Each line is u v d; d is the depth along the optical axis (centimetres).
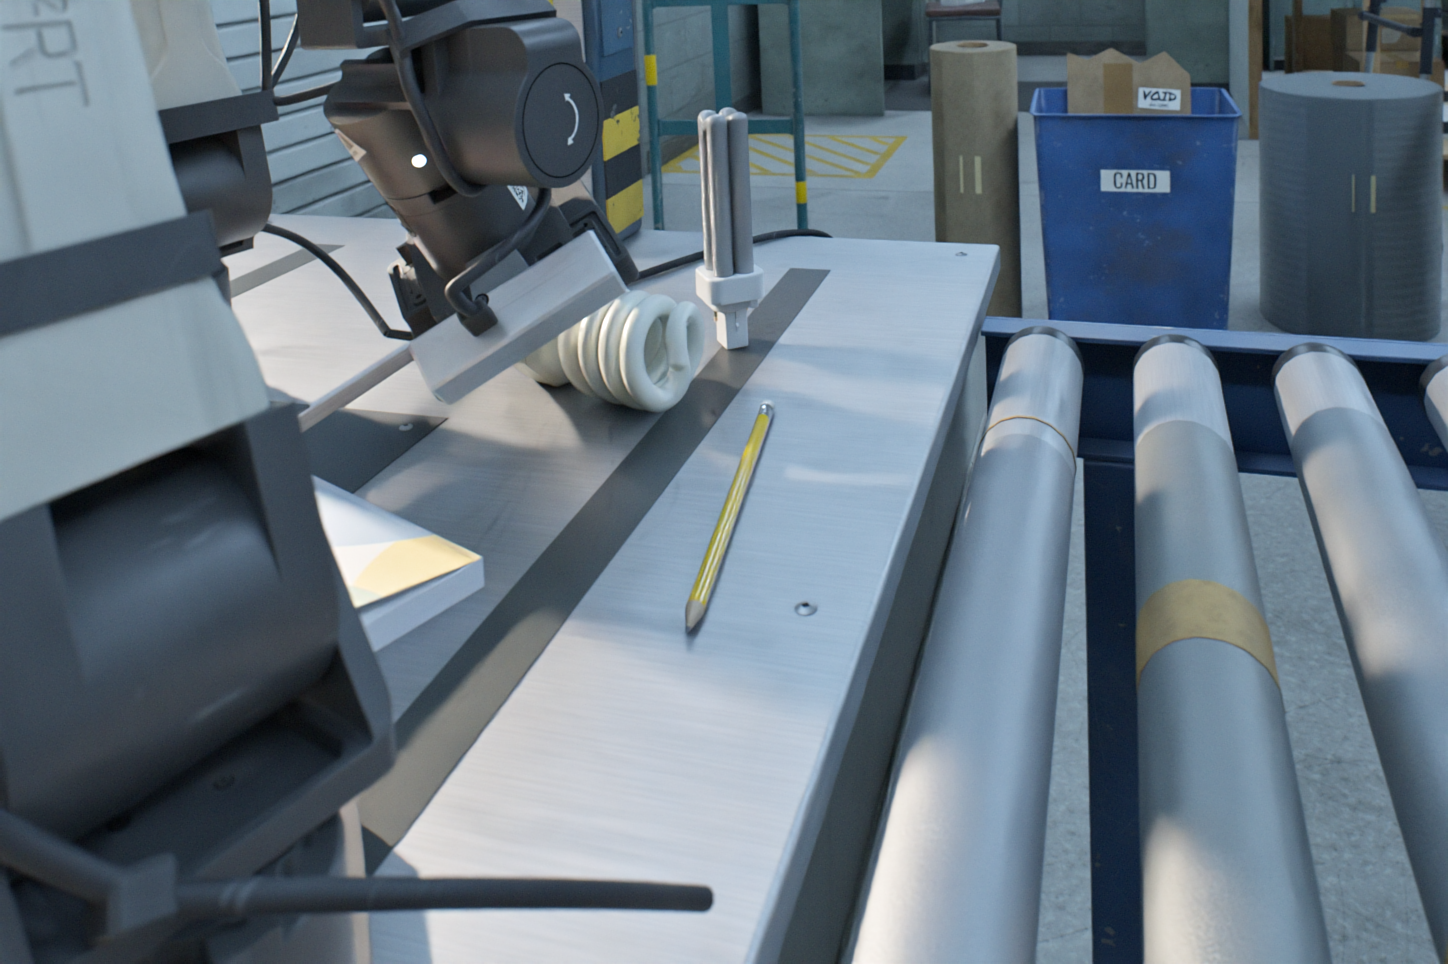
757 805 34.6
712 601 44.8
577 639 42.8
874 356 67.8
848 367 66.4
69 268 23.2
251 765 25.9
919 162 501.7
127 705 22.1
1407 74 512.4
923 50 719.0
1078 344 73.9
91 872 20.6
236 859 23.0
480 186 51.2
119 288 23.9
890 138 553.1
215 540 24.3
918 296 77.6
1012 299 288.2
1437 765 35.7
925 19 727.9
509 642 42.7
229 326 25.7
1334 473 53.3
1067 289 277.6
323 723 26.4
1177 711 38.2
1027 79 706.6
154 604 22.9
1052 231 276.5
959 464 72.9
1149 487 53.4
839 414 60.4
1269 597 188.7
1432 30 340.3
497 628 43.6
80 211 23.8
